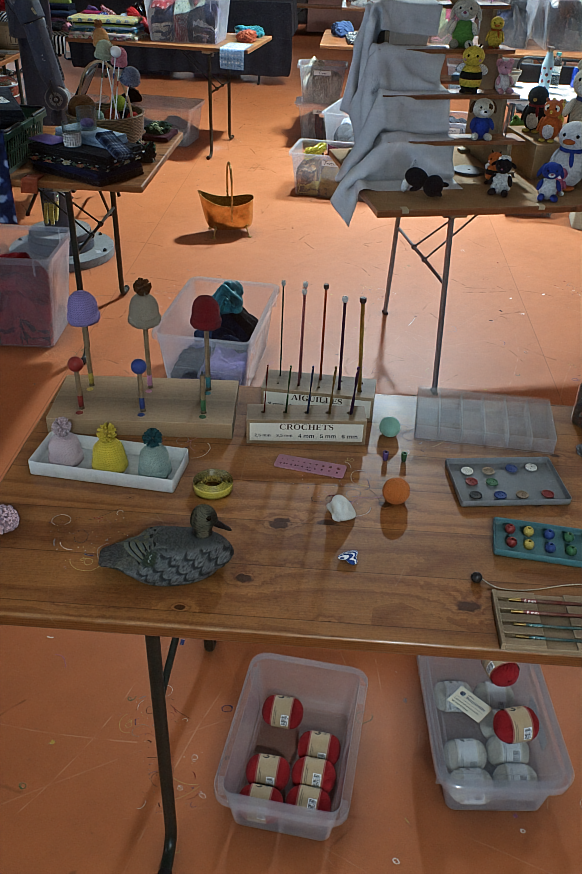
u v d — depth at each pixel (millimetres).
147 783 1793
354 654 2116
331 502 1374
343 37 6058
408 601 1231
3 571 1256
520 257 4518
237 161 5942
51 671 2039
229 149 6211
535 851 1692
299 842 1692
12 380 3225
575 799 1794
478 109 2980
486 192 2966
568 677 2076
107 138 2841
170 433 1575
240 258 4374
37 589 1227
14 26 3606
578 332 3750
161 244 4509
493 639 1173
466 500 1437
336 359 3457
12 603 1201
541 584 1270
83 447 1534
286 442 1570
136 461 1503
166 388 1666
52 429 1452
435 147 3010
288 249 4507
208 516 1213
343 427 1553
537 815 1759
